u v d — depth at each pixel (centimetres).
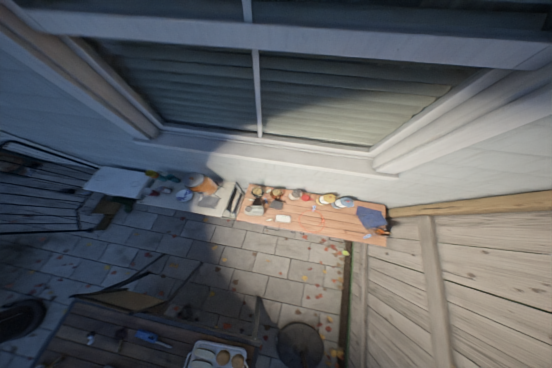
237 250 194.6
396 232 135.7
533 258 65.2
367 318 140.6
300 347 148.0
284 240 198.5
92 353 104.6
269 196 131.4
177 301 173.9
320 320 164.8
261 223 122.2
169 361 102.3
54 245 201.0
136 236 203.8
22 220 215.4
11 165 199.1
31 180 202.1
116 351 104.8
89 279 184.3
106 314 113.2
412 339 100.9
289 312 168.1
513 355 63.6
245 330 162.4
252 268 189.4
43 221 196.8
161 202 134.9
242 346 104.7
